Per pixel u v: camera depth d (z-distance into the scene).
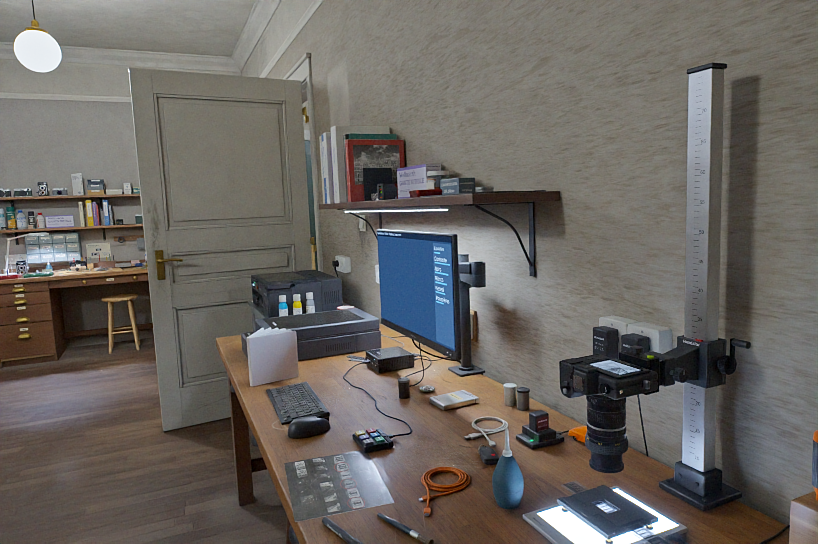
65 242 5.384
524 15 1.477
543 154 1.453
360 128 2.293
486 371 1.813
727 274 1.005
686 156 1.063
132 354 5.219
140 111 3.111
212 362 3.422
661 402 1.167
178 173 3.240
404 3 2.145
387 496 1.046
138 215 5.618
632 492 1.026
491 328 1.762
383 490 1.069
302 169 3.599
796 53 0.867
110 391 4.138
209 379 3.428
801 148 0.872
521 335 1.614
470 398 1.506
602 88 1.245
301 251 3.640
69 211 5.502
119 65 5.563
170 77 3.173
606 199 1.262
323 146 2.431
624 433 0.888
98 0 4.202
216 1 4.317
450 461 1.178
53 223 5.370
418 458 1.198
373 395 1.609
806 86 0.858
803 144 0.869
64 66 5.378
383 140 2.201
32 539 2.260
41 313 4.976
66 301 5.562
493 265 1.720
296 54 3.752
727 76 0.974
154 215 3.189
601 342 1.211
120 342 5.739
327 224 3.404
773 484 0.960
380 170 2.201
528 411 1.439
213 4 4.377
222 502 2.488
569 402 1.442
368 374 1.813
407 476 1.121
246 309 3.499
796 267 0.894
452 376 1.756
